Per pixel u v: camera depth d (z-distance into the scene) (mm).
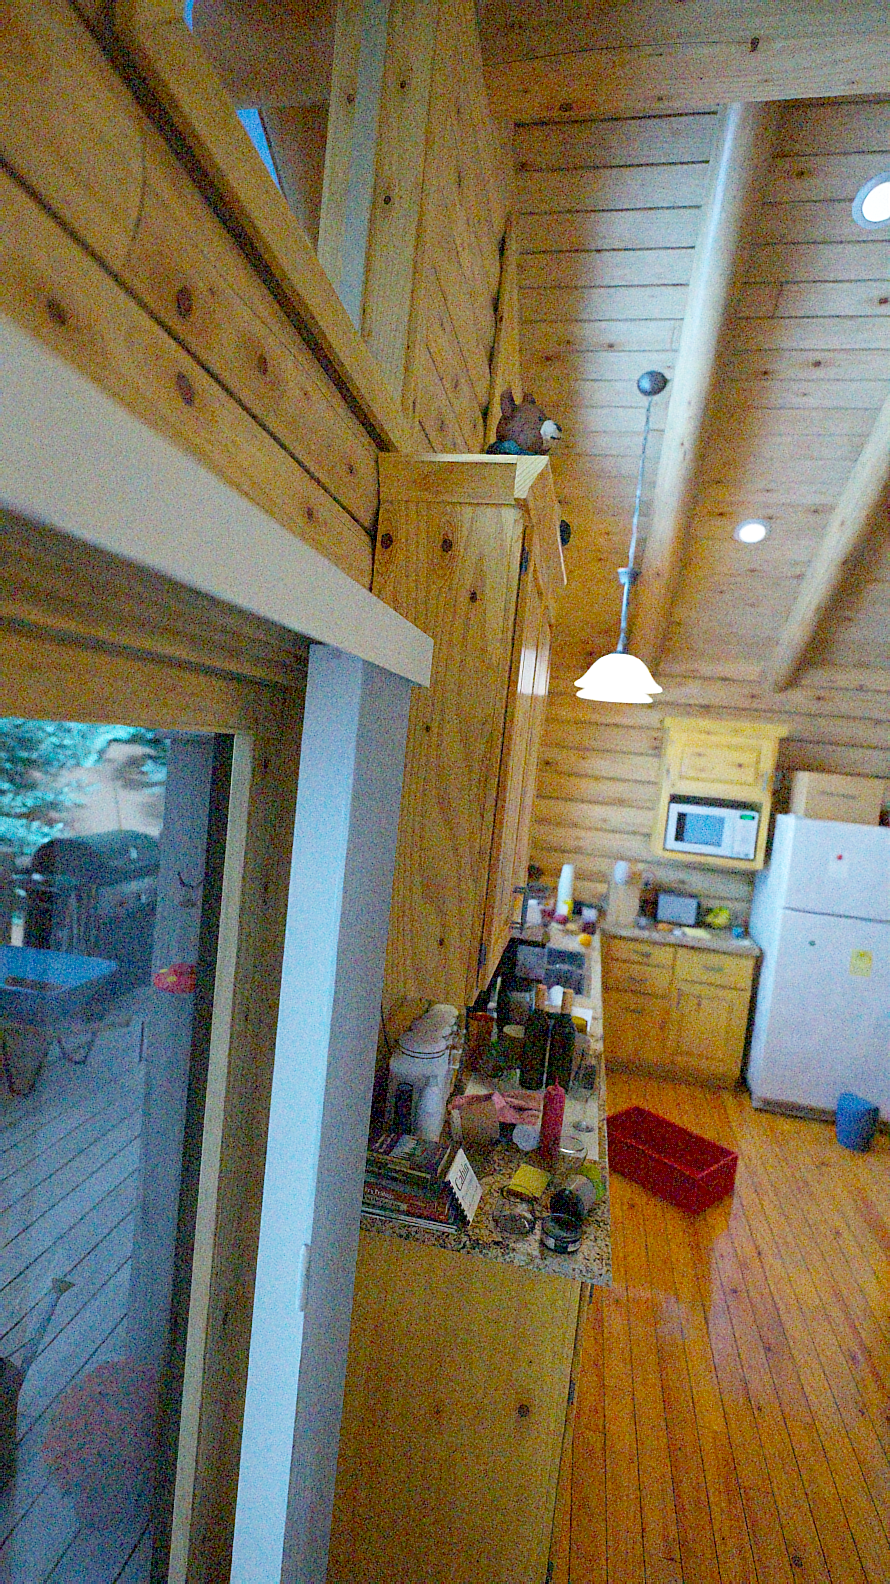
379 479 1537
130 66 730
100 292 711
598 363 3281
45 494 446
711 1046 4564
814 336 3011
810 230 2679
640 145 2543
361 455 1435
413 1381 1624
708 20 1899
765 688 4940
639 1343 2541
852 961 4194
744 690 4971
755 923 4825
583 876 5258
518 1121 1955
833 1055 4240
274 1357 1234
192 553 607
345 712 1148
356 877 1232
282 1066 1205
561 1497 1598
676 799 5090
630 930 4598
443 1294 1599
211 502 627
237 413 991
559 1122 1896
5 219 594
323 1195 1243
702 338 2910
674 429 3318
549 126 2540
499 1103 2001
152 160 755
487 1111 1934
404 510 1548
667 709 5076
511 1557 1599
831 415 3305
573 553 4374
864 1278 2991
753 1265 3003
